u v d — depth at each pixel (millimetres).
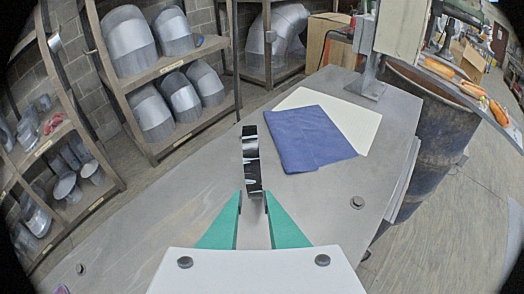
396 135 430
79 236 1048
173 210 316
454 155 677
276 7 2048
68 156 1270
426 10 305
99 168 1389
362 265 977
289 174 365
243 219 307
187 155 1611
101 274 223
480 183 1244
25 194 994
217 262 69
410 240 1037
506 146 1538
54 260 851
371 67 523
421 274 869
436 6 924
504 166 1327
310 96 544
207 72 1760
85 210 1114
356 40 488
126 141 1763
